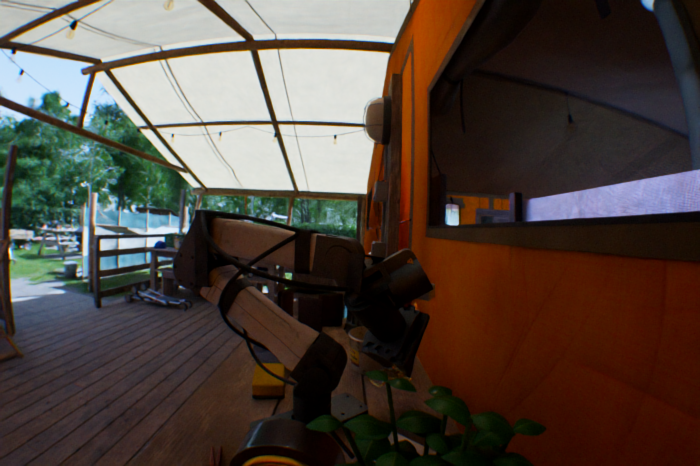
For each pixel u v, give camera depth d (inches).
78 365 54.92
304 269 14.53
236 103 127.61
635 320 7.71
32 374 42.04
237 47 91.15
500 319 18.53
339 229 375.16
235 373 20.31
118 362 64.00
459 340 25.50
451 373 26.20
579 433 9.04
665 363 5.94
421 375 22.26
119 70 98.48
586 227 11.02
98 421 38.41
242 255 15.54
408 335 15.96
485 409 18.30
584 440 8.60
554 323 12.74
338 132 150.04
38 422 29.63
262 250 15.33
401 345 15.47
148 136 148.25
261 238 15.38
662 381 5.85
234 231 15.59
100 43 69.96
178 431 12.11
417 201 46.82
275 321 15.08
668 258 6.54
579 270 11.38
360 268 13.46
